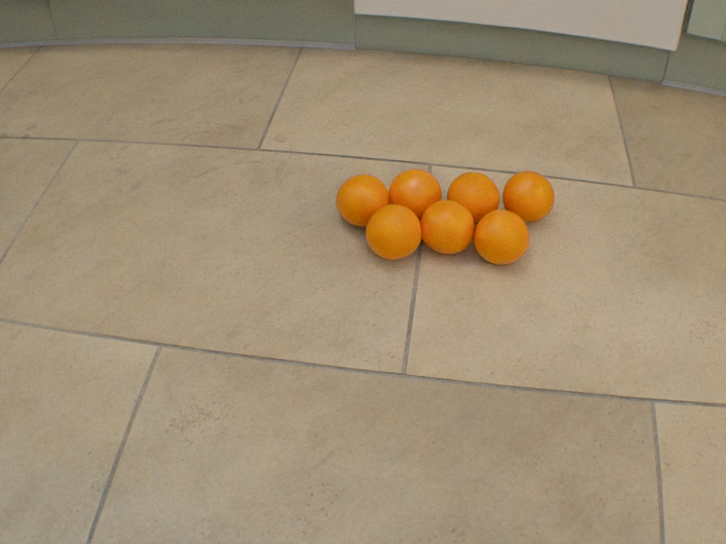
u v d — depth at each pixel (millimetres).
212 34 1374
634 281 935
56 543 682
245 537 698
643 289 925
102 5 1348
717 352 849
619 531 691
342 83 1271
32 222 1028
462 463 756
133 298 921
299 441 777
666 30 1148
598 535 690
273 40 1366
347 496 731
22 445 764
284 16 1325
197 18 1351
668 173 1098
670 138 1166
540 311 901
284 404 810
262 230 1007
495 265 957
